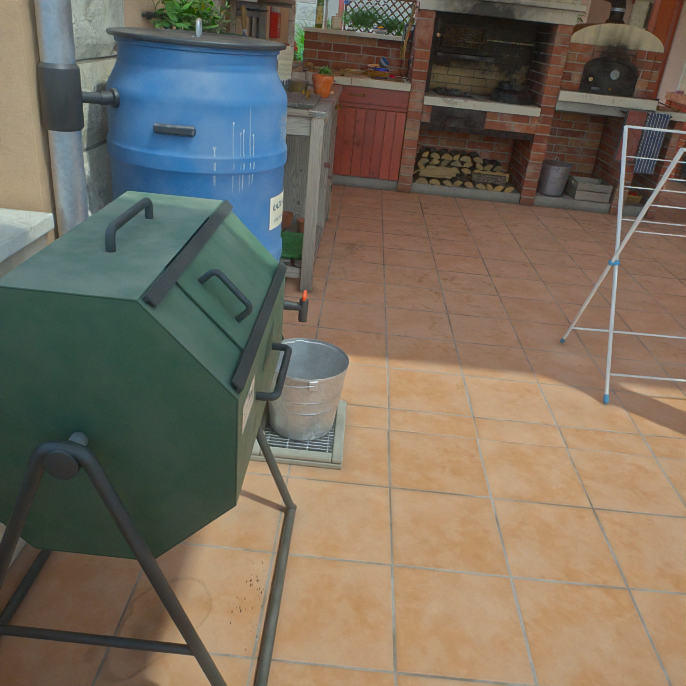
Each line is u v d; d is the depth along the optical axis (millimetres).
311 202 3124
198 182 1600
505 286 3694
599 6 10443
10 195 1547
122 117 1578
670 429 2458
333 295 3333
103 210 1247
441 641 1508
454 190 5540
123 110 1567
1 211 1531
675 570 1786
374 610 1571
